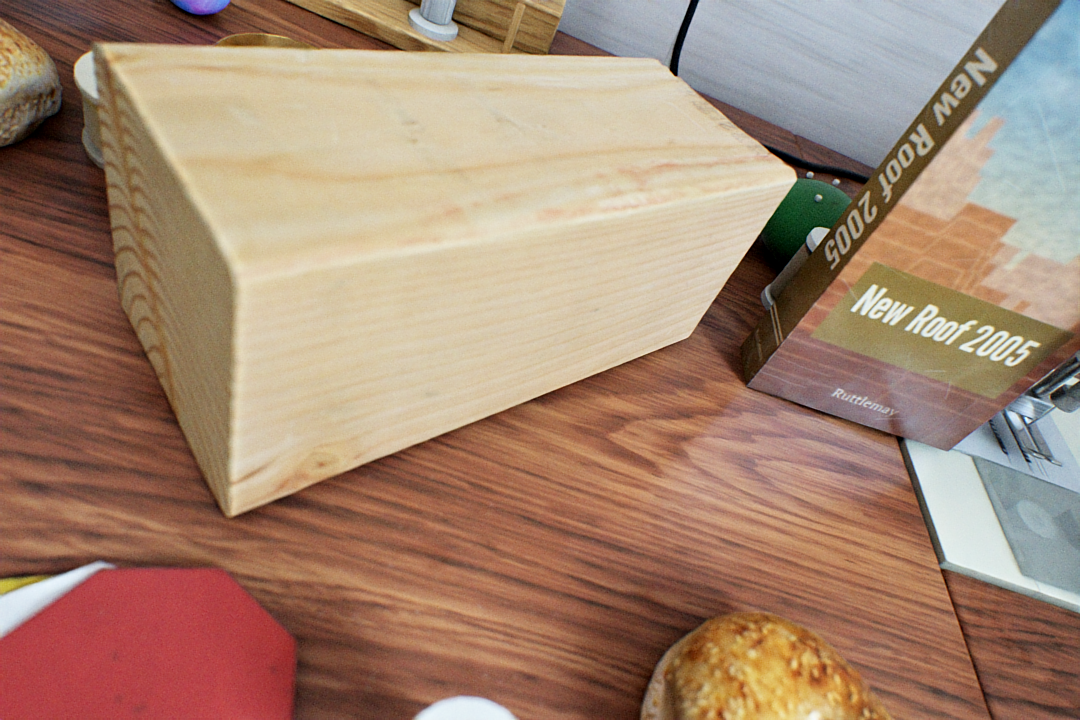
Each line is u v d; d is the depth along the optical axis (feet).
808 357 0.947
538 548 0.702
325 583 0.603
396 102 0.613
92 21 1.034
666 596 0.718
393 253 0.479
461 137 0.611
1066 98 0.675
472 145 0.607
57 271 0.720
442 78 0.676
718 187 0.725
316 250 0.446
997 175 0.737
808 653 0.605
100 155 0.838
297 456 0.595
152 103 0.493
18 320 0.667
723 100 1.833
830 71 1.749
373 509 0.666
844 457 0.975
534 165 0.619
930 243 0.803
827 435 0.995
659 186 0.674
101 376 0.659
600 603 0.685
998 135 0.708
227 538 0.599
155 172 0.487
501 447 0.772
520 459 0.770
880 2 1.628
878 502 0.937
